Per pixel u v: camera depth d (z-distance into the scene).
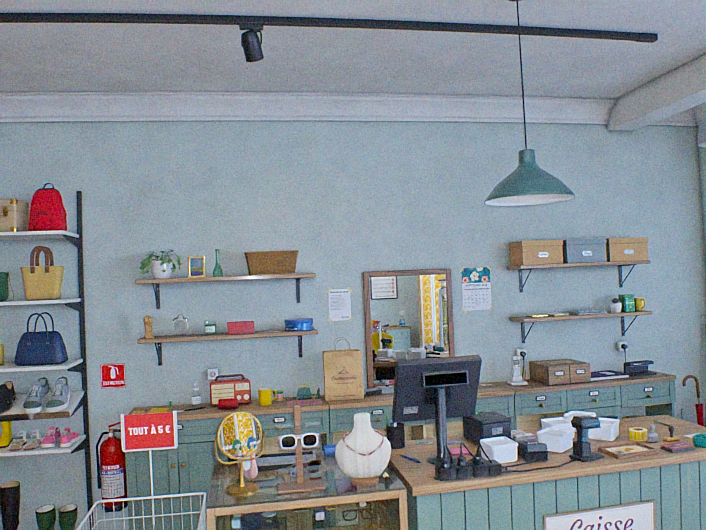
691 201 4.522
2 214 3.410
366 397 3.799
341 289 4.032
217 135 3.930
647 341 4.413
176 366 3.832
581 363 3.982
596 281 4.357
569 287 4.318
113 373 3.760
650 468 2.312
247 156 3.958
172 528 3.447
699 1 2.707
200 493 2.534
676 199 4.500
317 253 4.015
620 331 4.377
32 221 3.492
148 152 3.850
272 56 3.246
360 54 3.272
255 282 3.938
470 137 4.230
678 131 4.526
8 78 3.347
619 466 2.269
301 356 3.965
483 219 4.224
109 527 3.723
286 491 2.110
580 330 4.321
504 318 4.224
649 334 4.418
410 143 4.153
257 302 3.935
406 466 2.366
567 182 4.346
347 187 4.066
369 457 2.178
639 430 2.557
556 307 4.295
